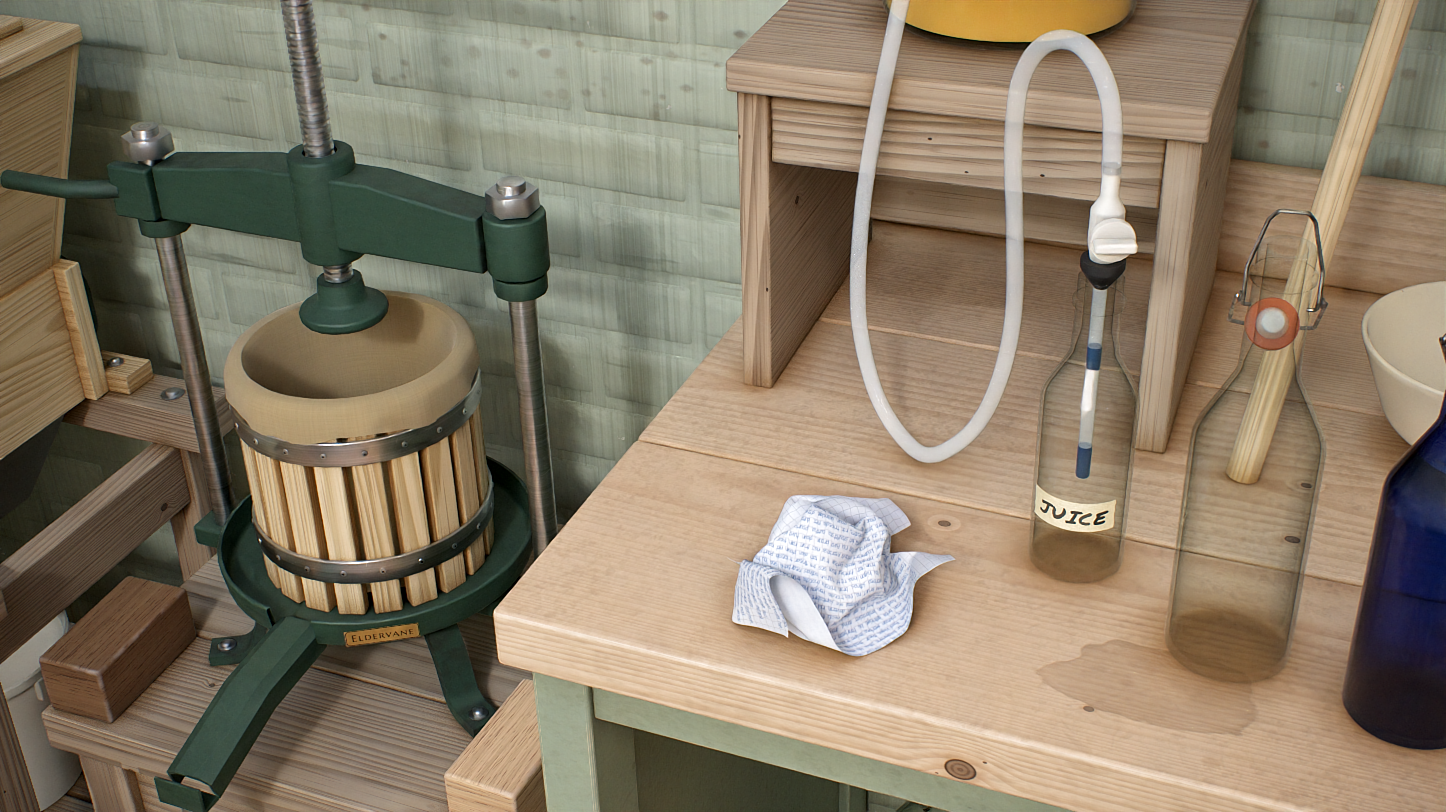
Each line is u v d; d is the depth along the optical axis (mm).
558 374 1763
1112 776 932
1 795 1638
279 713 1526
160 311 1944
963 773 972
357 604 1464
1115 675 989
